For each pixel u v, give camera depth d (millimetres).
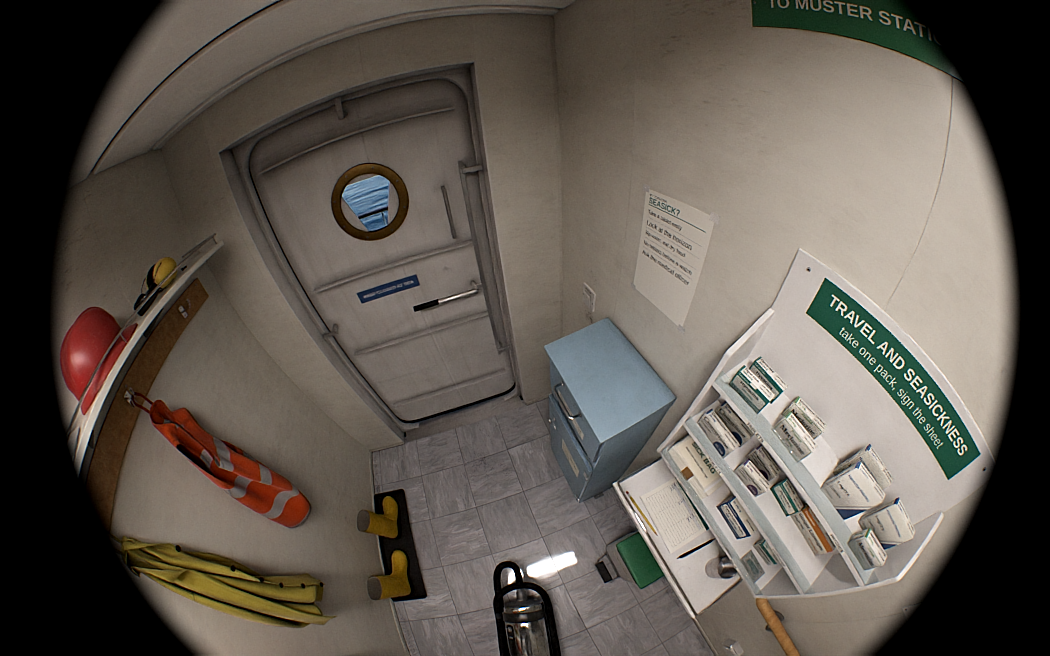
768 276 366
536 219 1071
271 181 659
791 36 143
